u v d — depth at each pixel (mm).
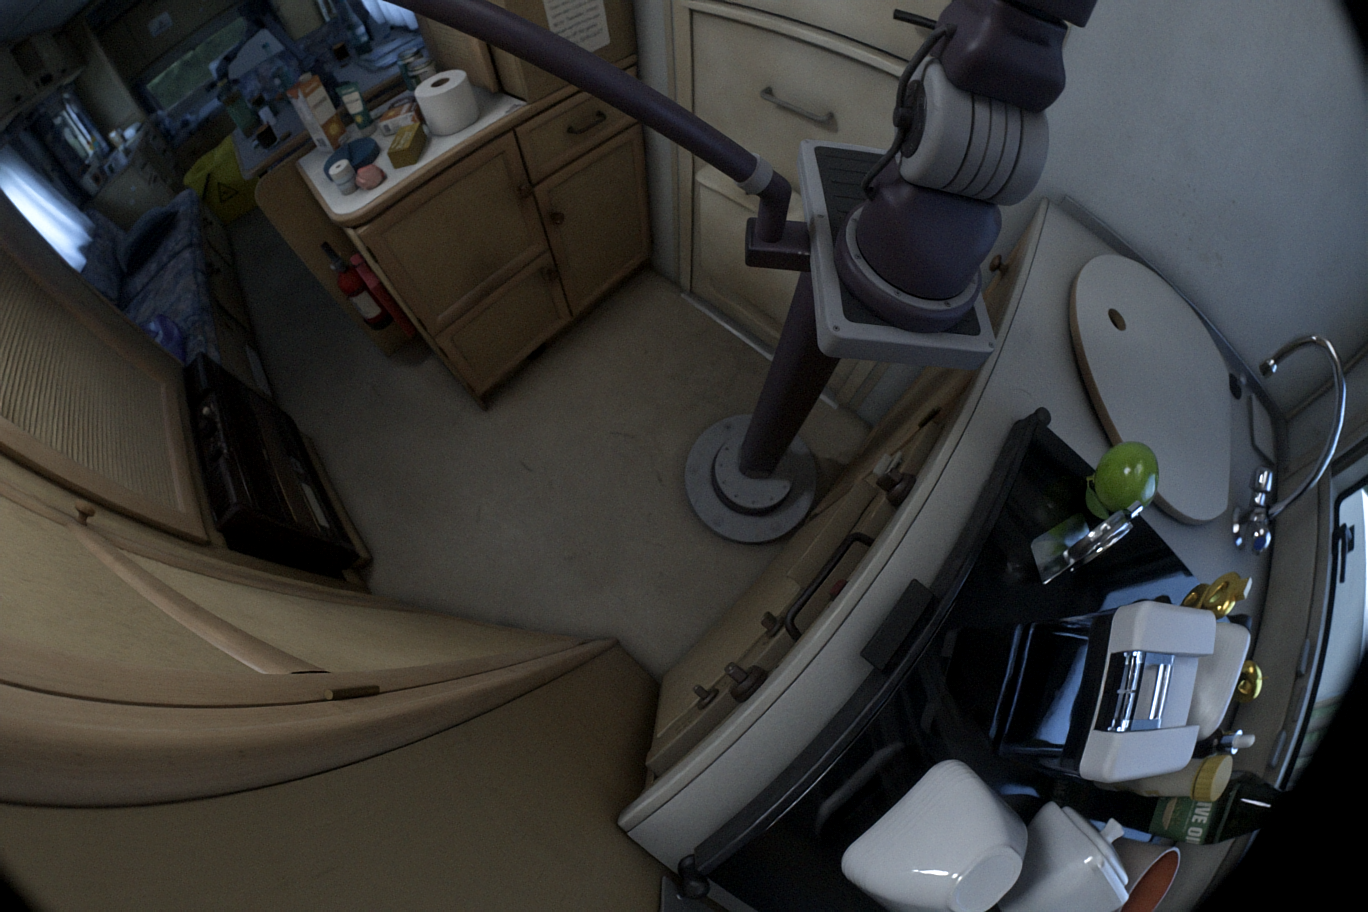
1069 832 85
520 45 255
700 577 1100
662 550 1151
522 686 342
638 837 218
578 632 1057
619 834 217
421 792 141
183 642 177
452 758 184
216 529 701
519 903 105
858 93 669
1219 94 173
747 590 983
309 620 446
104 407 546
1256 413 234
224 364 1245
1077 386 347
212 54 6975
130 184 1671
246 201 2331
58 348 469
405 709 186
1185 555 214
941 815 127
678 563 1127
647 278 1641
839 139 767
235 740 84
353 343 1653
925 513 320
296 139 1284
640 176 1281
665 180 1263
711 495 1169
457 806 148
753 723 259
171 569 373
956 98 190
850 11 568
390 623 659
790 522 1101
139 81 2280
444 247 965
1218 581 129
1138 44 245
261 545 817
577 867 155
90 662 77
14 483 223
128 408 625
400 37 1673
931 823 126
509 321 1271
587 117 1021
